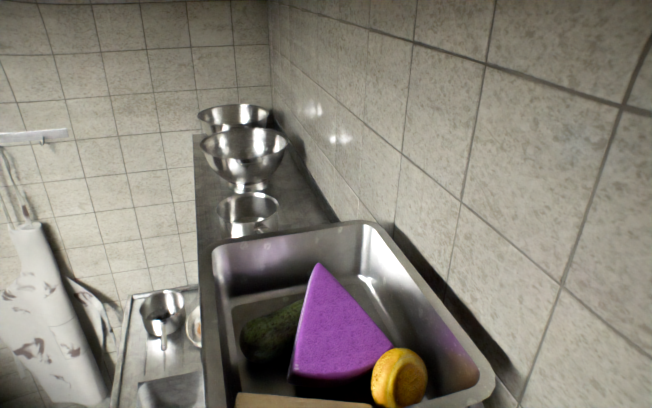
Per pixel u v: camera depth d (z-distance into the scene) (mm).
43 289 1656
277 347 503
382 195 694
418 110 545
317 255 632
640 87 265
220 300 572
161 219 1765
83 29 1379
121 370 1504
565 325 347
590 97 300
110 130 1549
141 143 1602
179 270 1900
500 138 400
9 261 1659
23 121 1452
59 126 1491
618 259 293
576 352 339
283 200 1115
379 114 666
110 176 1625
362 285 655
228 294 611
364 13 676
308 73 1063
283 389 489
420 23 514
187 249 1863
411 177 586
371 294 634
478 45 413
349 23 749
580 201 319
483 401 479
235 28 1515
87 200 1640
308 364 446
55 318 1705
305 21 1029
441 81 485
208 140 1182
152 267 1856
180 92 1560
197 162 1338
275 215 929
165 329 1593
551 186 346
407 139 584
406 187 605
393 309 574
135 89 1511
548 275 362
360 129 755
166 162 1663
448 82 472
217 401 365
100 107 1504
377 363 447
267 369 514
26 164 1516
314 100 1038
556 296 356
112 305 1883
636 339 289
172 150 1648
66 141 1522
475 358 409
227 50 1540
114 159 1600
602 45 285
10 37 1338
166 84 1533
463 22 431
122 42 1431
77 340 1780
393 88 607
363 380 501
